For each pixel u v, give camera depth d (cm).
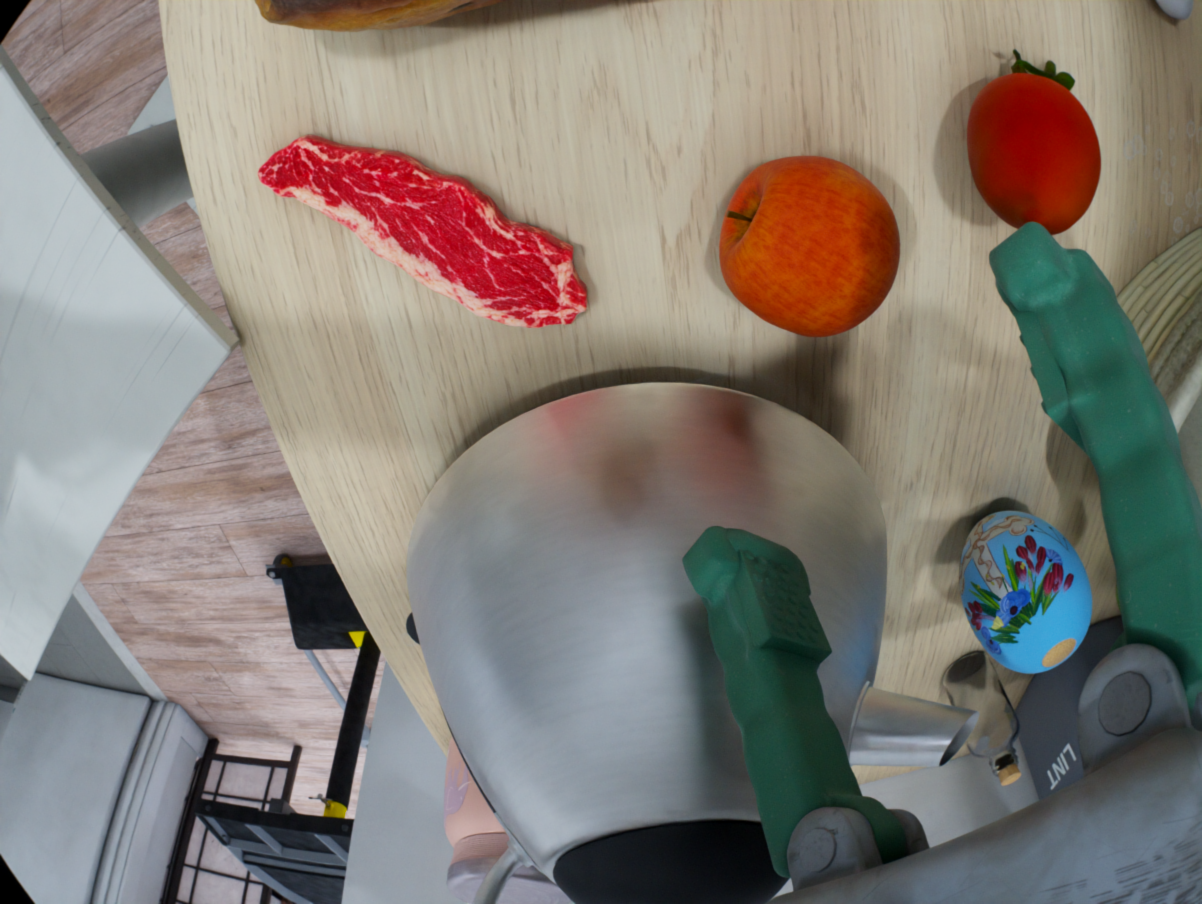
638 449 23.6
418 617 27.2
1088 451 9.5
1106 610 41.3
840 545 24.0
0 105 16.0
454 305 26.6
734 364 28.7
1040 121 17.4
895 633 39.5
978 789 48.1
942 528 34.7
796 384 29.4
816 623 16.5
